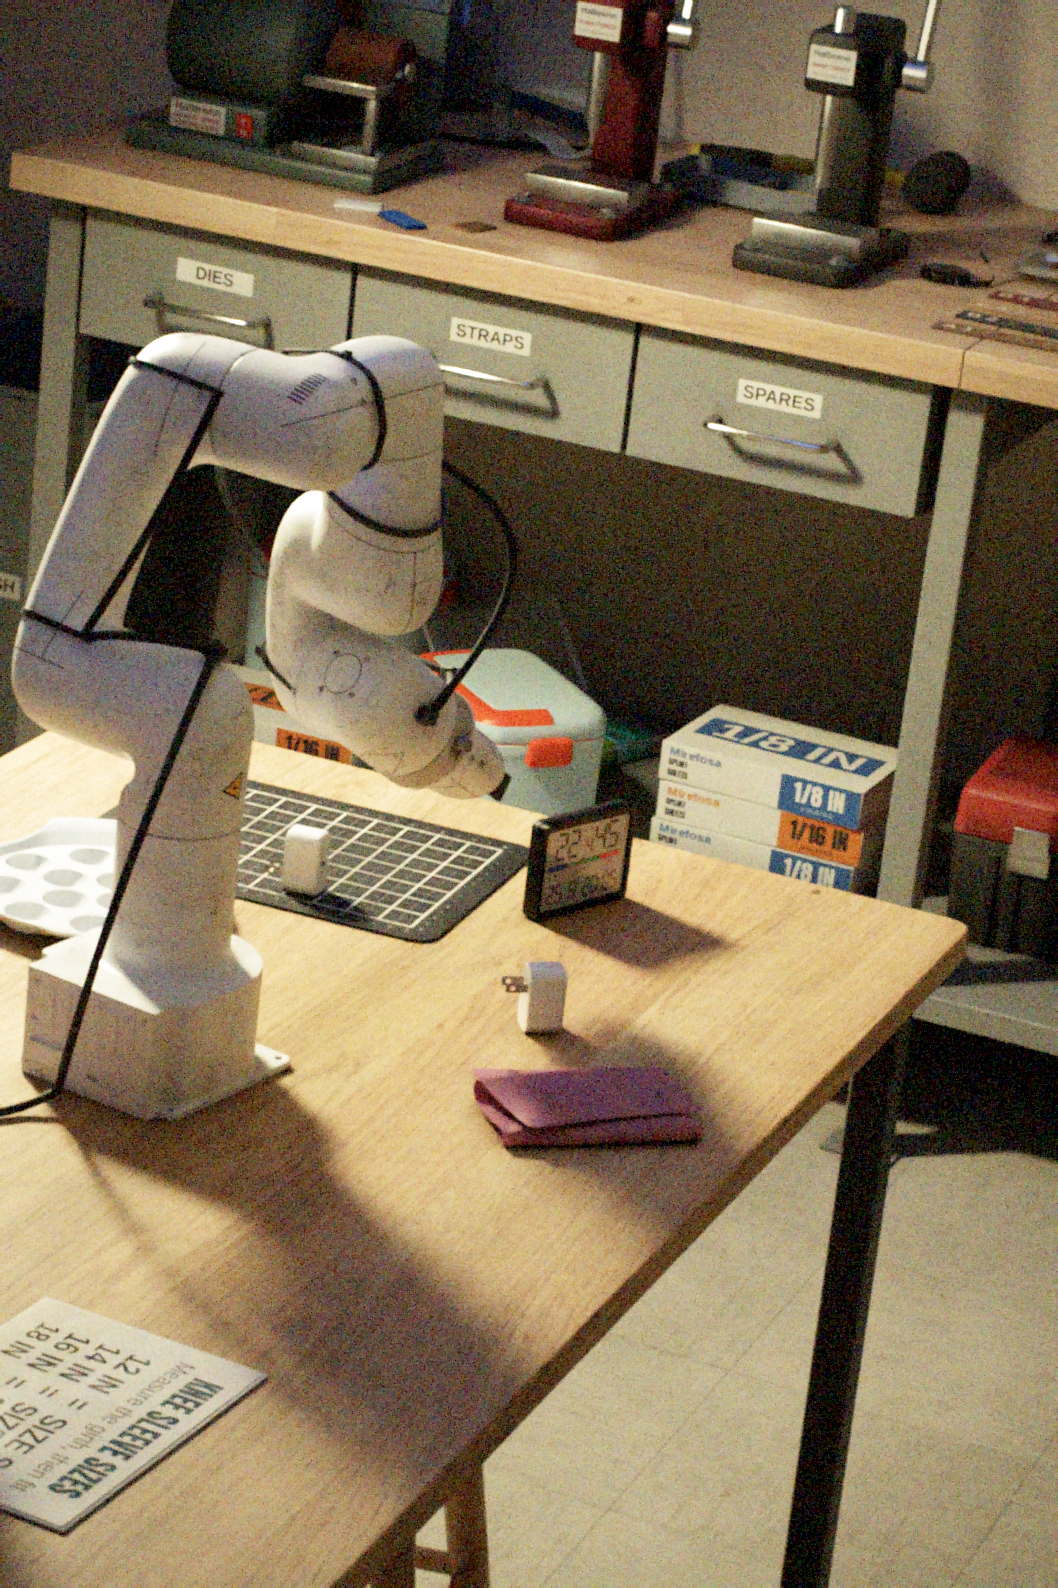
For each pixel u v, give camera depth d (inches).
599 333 174.18
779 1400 159.98
